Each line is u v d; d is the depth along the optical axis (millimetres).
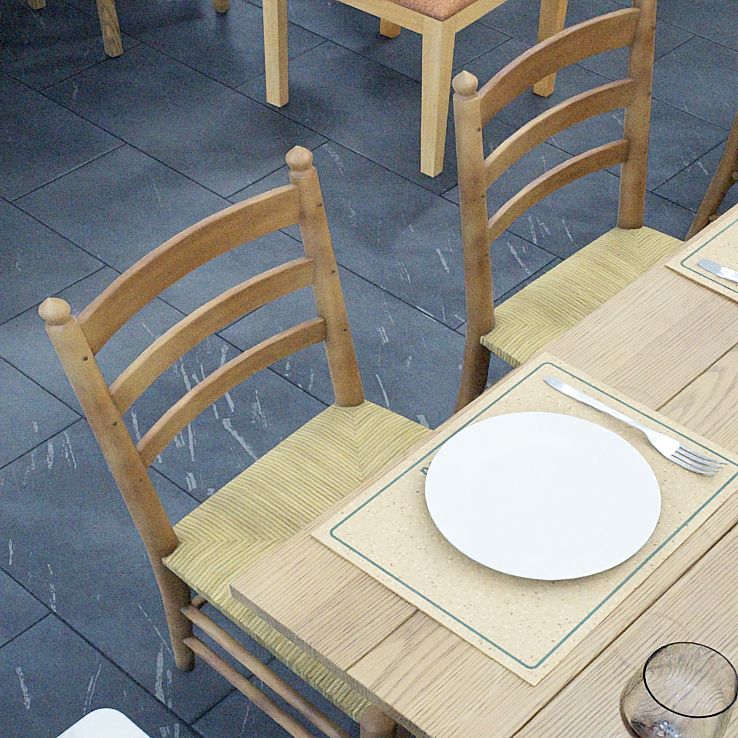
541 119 1605
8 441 2140
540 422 1220
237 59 2930
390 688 1047
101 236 2503
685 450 1218
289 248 2479
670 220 2540
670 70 2905
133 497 1393
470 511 1155
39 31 3010
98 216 2545
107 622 1899
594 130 2746
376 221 2536
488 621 1087
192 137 2725
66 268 2438
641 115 1725
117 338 2308
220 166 2657
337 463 1574
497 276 2425
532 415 1224
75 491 2068
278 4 2554
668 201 2582
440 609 1095
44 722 1788
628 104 1715
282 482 1549
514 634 1078
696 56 2944
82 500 2056
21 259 2455
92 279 2417
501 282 2414
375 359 2274
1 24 3030
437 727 1023
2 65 2911
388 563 1128
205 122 2762
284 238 2500
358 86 2857
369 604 1104
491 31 3015
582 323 1343
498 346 1726
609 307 1359
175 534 1489
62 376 2243
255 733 1777
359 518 1162
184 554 1484
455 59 2933
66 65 2912
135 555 1982
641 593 1111
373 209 2561
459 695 1043
